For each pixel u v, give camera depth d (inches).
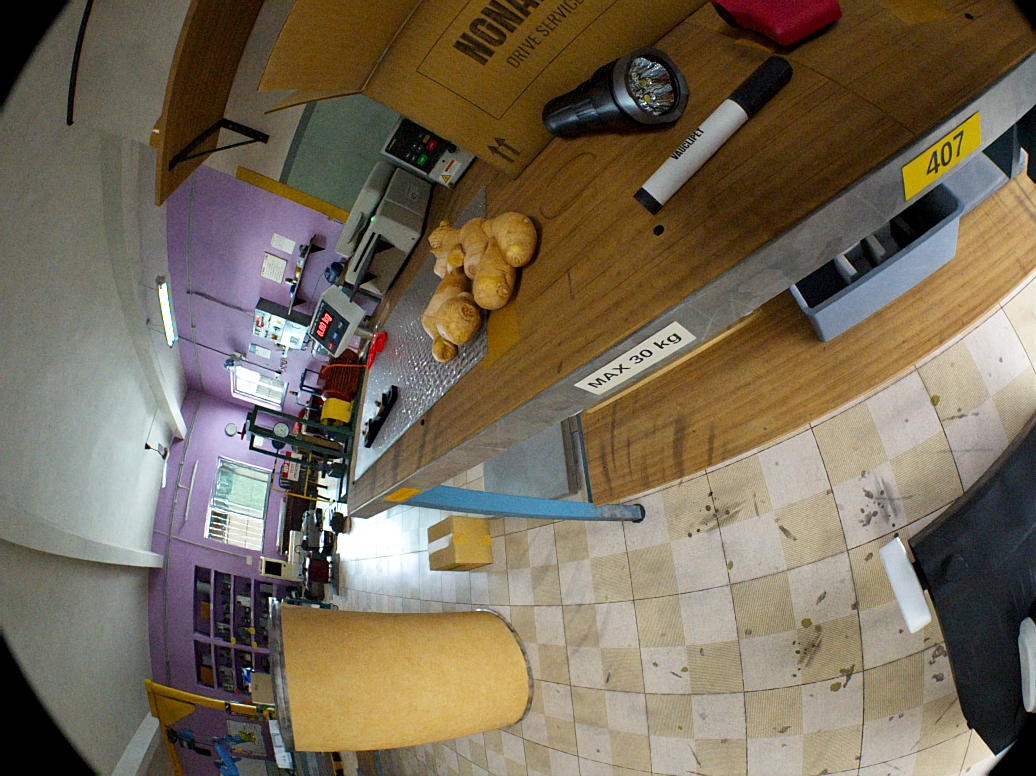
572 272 9.70
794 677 19.68
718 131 6.28
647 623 33.62
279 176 27.46
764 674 21.95
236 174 25.45
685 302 6.65
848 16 3.82
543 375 9.31
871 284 16.55
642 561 37.31
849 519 22.45
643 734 26.91
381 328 27.45
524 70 11.02
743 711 21.24
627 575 38.04
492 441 11.46
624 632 35.16
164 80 13.28
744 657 24.29
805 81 5.05
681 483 37.18
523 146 13.86
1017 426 10.96
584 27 9.59
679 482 37.41
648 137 8.86
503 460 57.86
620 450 34.68
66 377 48.63
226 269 133.74
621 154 9.62
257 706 51.71
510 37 9.80
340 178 29.59
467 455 12.38
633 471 32.73
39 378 32.27
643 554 37.56
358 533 122.10
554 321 9.65
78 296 49.14
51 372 39.01
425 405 14.95
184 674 104.83
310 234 130.80
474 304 12.22
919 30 2.23
